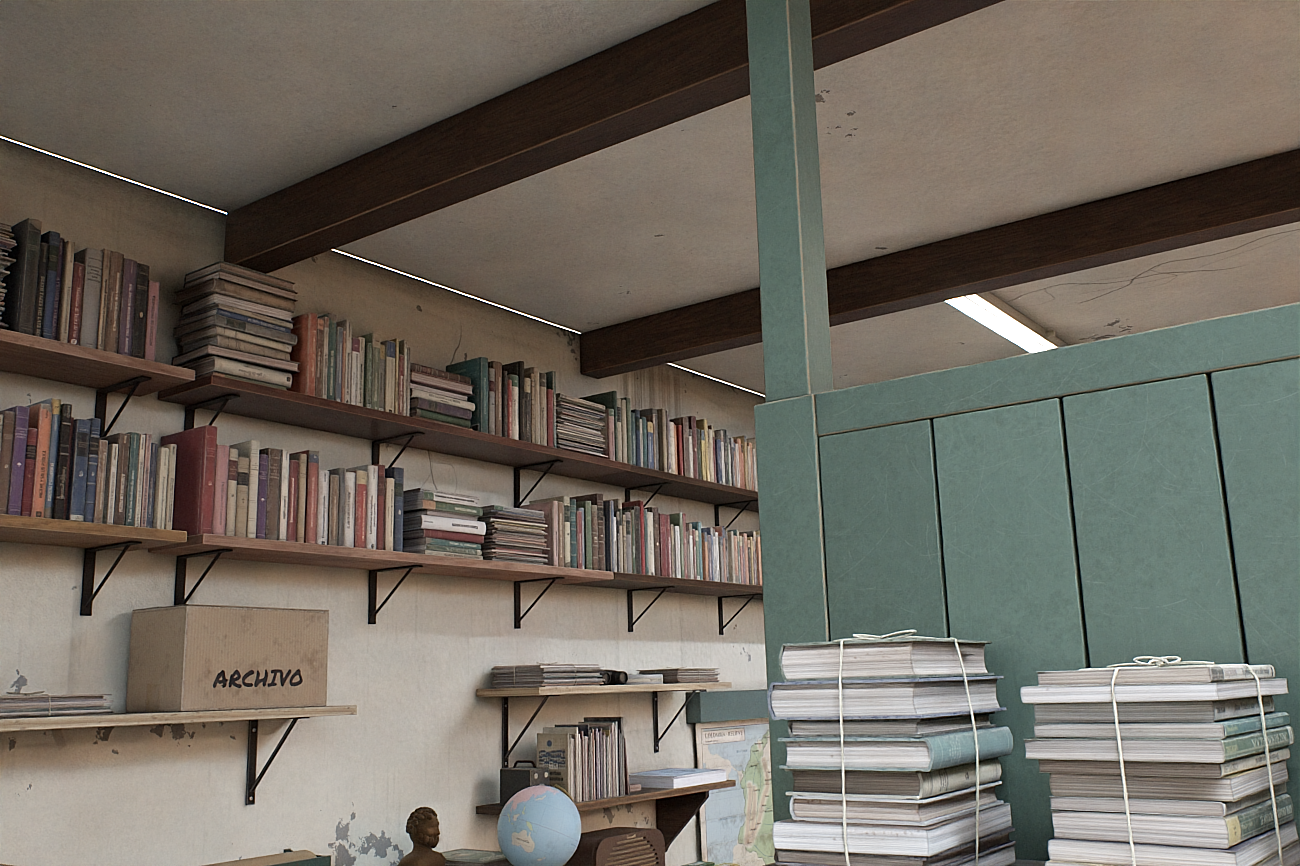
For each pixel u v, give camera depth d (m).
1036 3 2.244
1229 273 3.811
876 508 1.279
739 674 4.767
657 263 3.571
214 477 2.734
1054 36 2.362
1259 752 0.901
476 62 2.397
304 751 3.058
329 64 2.388
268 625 2.753
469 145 2.559
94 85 2.443
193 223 3.023
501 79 2.466
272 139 2.703
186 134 2.667
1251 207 2.946
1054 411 1.178
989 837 1.058
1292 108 2.696
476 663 3.598
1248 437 1.068
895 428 1.280
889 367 4.845
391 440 3.365
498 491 3.788
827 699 1.025
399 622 3.378
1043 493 1.172
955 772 1.028
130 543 2.562
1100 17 2.298
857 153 2.862
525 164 2.515
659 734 4.282
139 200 2.908
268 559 2.983
